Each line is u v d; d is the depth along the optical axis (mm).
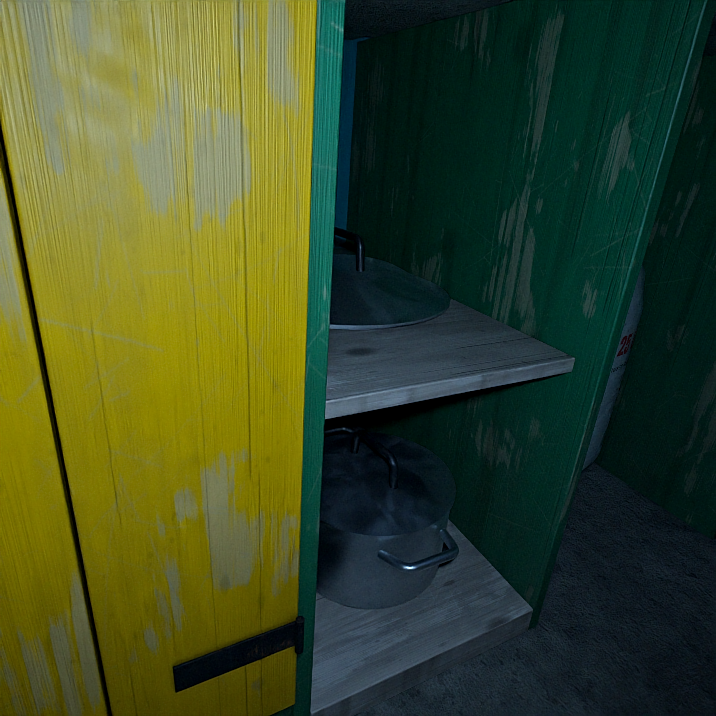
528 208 531
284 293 279
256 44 227
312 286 306
